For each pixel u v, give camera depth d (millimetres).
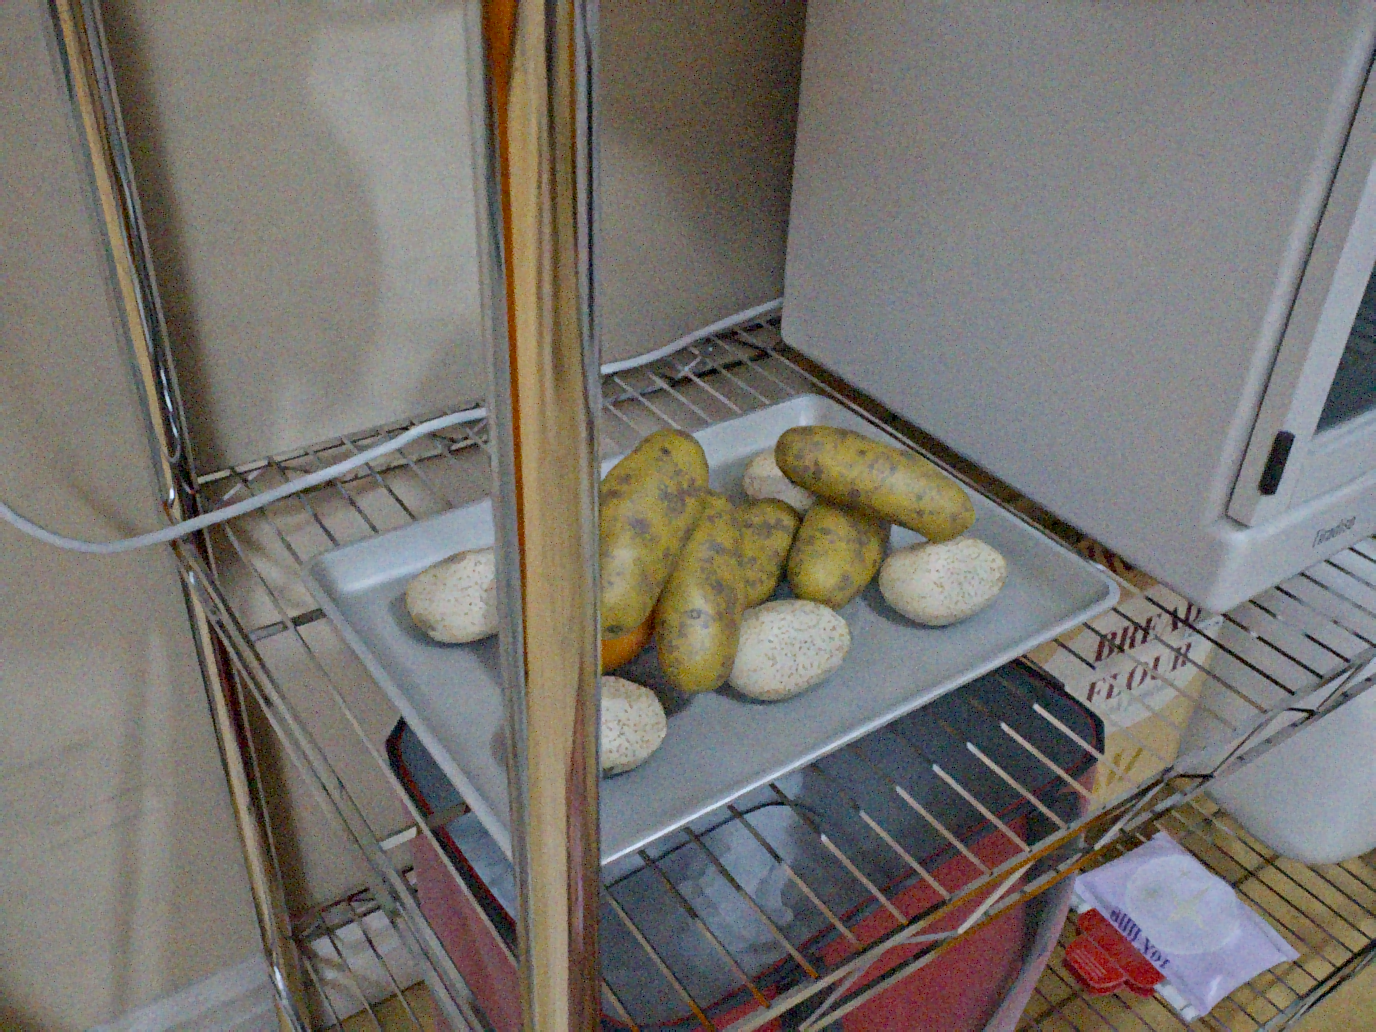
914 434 1121
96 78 582
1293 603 941
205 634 758
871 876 986
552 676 311
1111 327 631
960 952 690
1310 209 532
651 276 873
